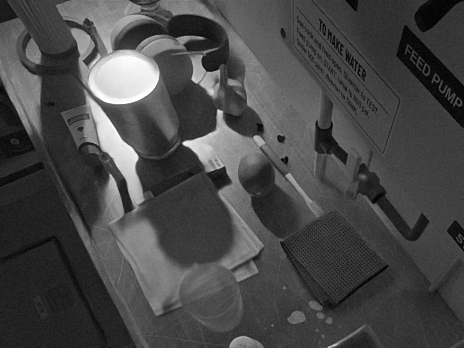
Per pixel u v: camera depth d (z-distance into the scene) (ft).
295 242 1.765
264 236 1.817
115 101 1.550
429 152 0.725
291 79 1.953
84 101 2.025
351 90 0.839
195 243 1.771
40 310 4.643
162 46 1.829
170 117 1.752
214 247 1.768
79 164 1.897
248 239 1.793
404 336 1.690
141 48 1.819
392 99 0.737
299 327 1.680
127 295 1.690
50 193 5.174
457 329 1.713
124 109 1.571
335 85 0.884
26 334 4.545
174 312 1.675
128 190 1.863
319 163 1.831
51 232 4.988
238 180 1.912
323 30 0.815
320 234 1.795
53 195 5.166
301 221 1.853
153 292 1.677
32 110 1.990
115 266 1.731
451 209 0.755
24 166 4.922
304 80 1.841
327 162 1.973
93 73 1.586
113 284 1.646
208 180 1.832
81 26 2.176
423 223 1.394
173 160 1.931
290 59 1.855
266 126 2.029
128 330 1.580
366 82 0.779
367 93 0.795
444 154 0.693
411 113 0.713
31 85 2.043
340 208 1.887
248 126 2.024
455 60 0.571
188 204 1.827
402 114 0.736
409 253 1.820
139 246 1.751
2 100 4.404
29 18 1.904
